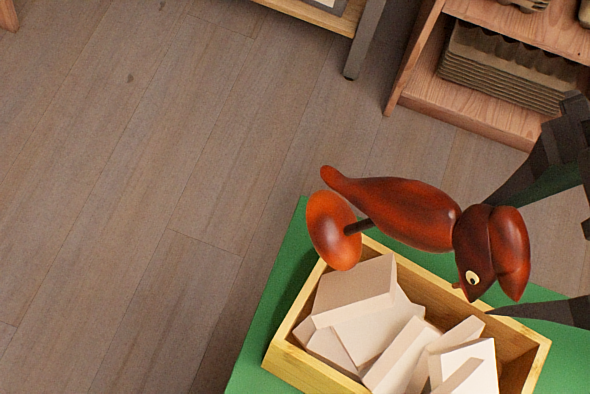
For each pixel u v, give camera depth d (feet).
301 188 5.650
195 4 6.260
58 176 5.423
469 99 5.742
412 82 5.738
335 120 5.954
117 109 5.727
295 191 5.632
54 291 5.057
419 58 5.847
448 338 2.235
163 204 5.440
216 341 5.061
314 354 2.360
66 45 5.913
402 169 5.843
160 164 5.576
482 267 1.506
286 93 6.001
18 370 4.806
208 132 5.749
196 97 5.870
